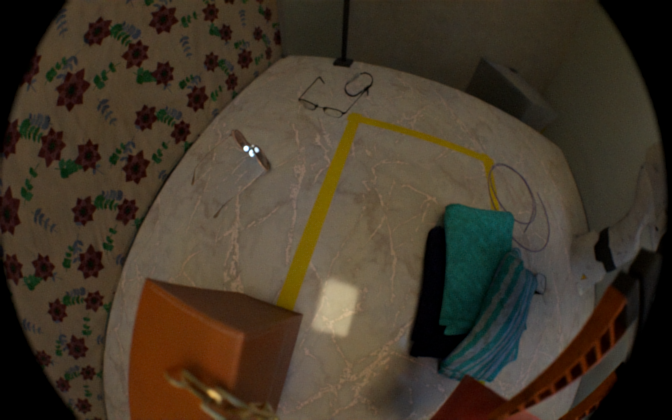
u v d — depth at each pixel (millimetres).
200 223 310
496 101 850
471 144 419
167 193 337
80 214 152
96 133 158
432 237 284
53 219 91
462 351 173
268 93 493
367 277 277
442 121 454
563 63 520
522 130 489
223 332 89
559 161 439
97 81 120
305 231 309
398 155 387
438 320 217
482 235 240
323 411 179
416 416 167
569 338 167
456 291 215
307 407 182
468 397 78
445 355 202
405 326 242
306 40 801
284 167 367
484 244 233
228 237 300
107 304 201
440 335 207
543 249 287
